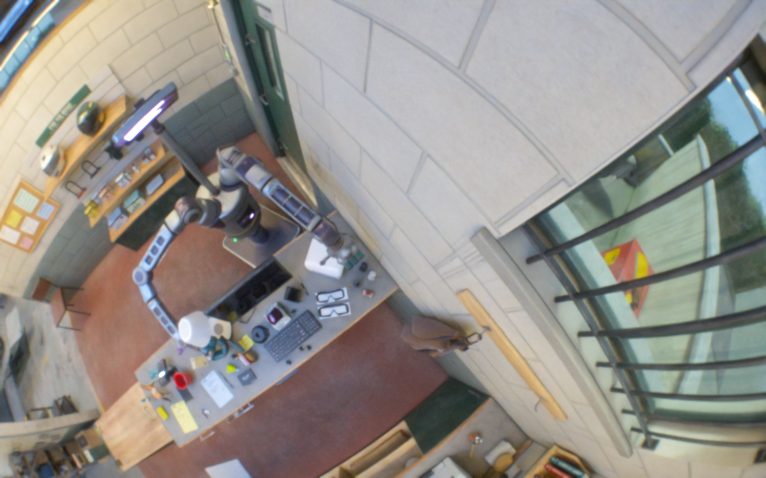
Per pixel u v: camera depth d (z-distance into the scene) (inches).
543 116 11.11
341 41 19.50
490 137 15.20
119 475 47.31
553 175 12.93
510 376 38.44
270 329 55.47
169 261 88.41
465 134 16.84
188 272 88.71
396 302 79.86
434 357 90.42
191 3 40.35
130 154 64.42
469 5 9.40
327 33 19.99
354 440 79.61
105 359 68.18
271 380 51.98
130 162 66.39
